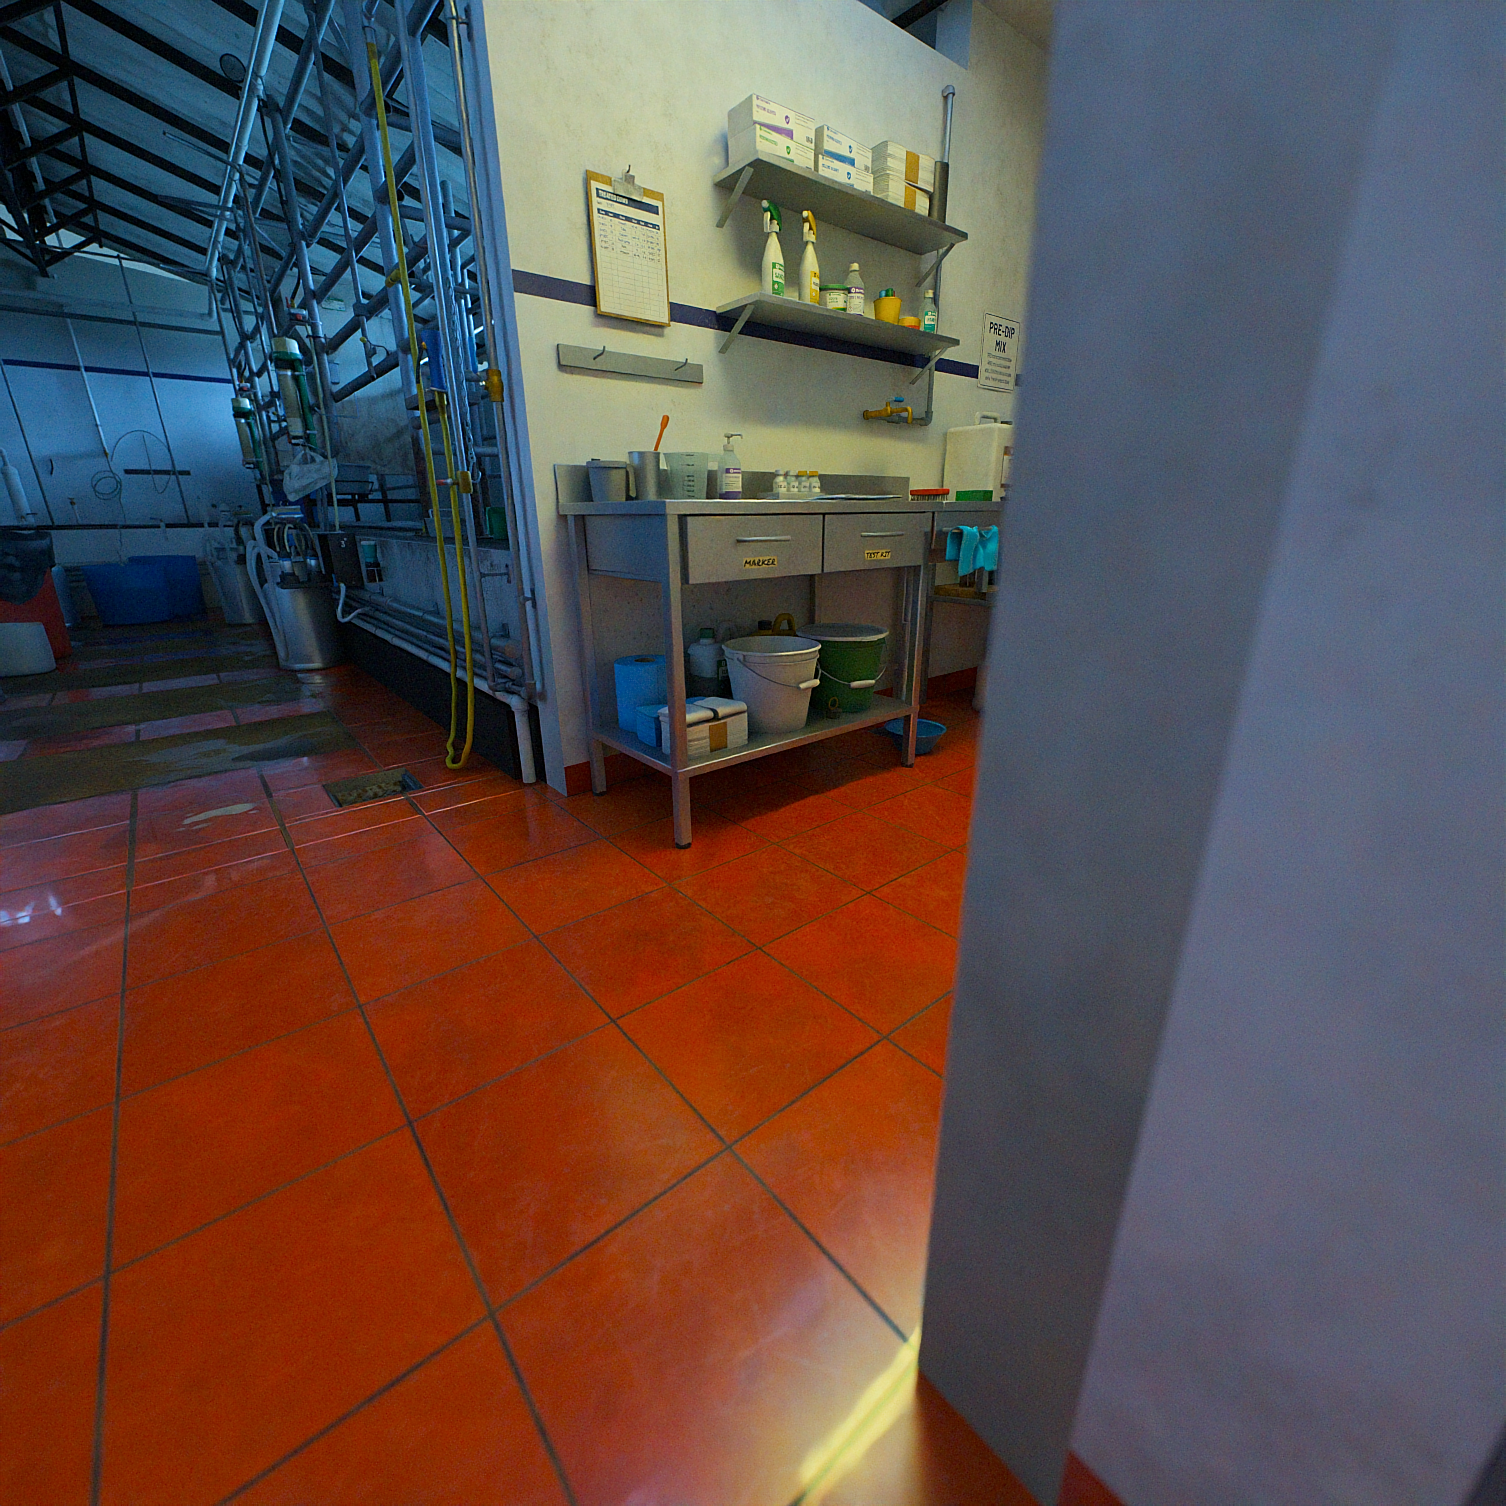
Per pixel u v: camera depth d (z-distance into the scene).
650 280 1.895
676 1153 0.954
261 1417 0.679
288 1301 0.779
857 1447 0.653
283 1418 0.678
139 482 6.783
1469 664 0.296
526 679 2.064
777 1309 0.767
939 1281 0.658
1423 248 0.280
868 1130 0.987
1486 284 0.270
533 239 1.707
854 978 1.308
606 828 1.937
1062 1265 0.538
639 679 1.986
